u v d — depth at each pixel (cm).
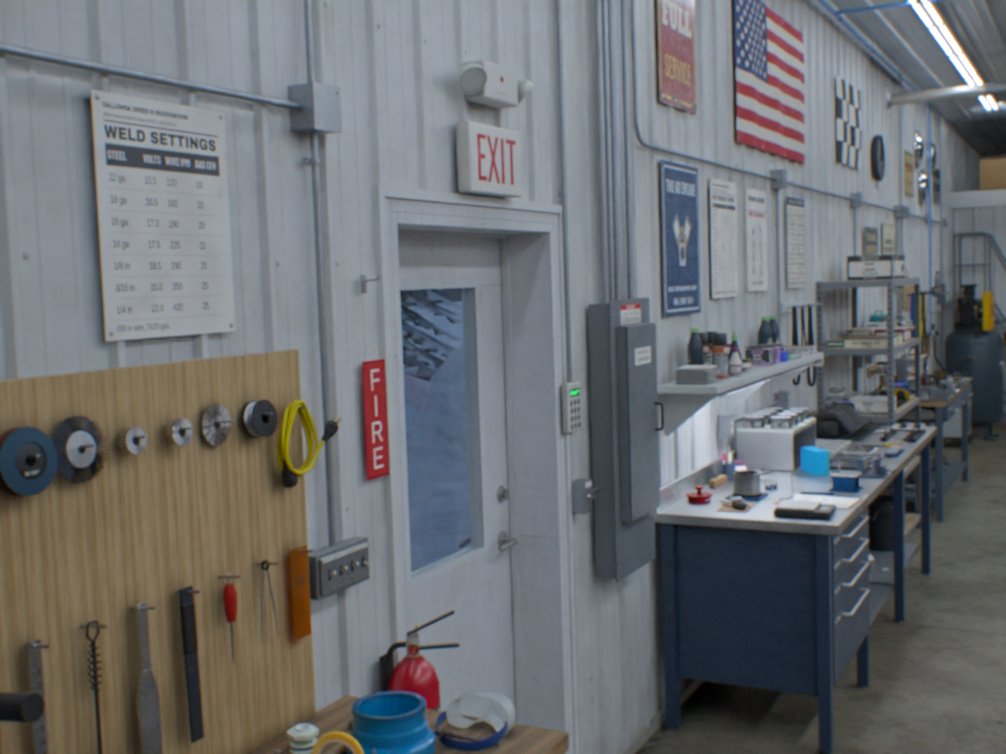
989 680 523.8
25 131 198.5
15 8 196.5
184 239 229.9
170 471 223.2
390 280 298.6
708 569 468.3
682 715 494.4
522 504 398.8
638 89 461.8
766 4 637.8
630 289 437.2
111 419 209.8
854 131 847.3
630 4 448.5
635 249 455.6
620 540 417.4
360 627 289.0
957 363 1233.3
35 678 192.6
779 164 665.4
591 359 413.7
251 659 244.8
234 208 246.5
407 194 304.2
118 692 211.6
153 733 215.1
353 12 285.0
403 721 233.2
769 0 643.6
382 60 297.0
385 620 299.6
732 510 470.4
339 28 280.2
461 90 323.8
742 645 464.2
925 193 1173.0
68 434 199.5
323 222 273.6
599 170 412.8
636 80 449.9
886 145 993.2
